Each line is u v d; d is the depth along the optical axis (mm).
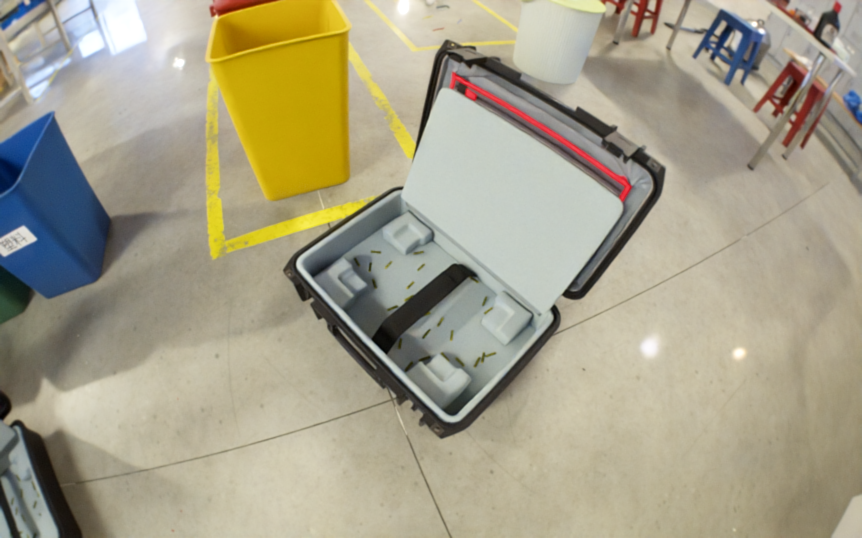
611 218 609
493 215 763
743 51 1563
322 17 838
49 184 616
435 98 774
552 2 1116
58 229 655
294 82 716
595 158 621
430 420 654
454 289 880
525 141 662
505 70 616
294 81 714
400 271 897
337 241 858
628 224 609
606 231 623
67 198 702
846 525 462
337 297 802
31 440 539
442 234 896
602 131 553
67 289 805
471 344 814
